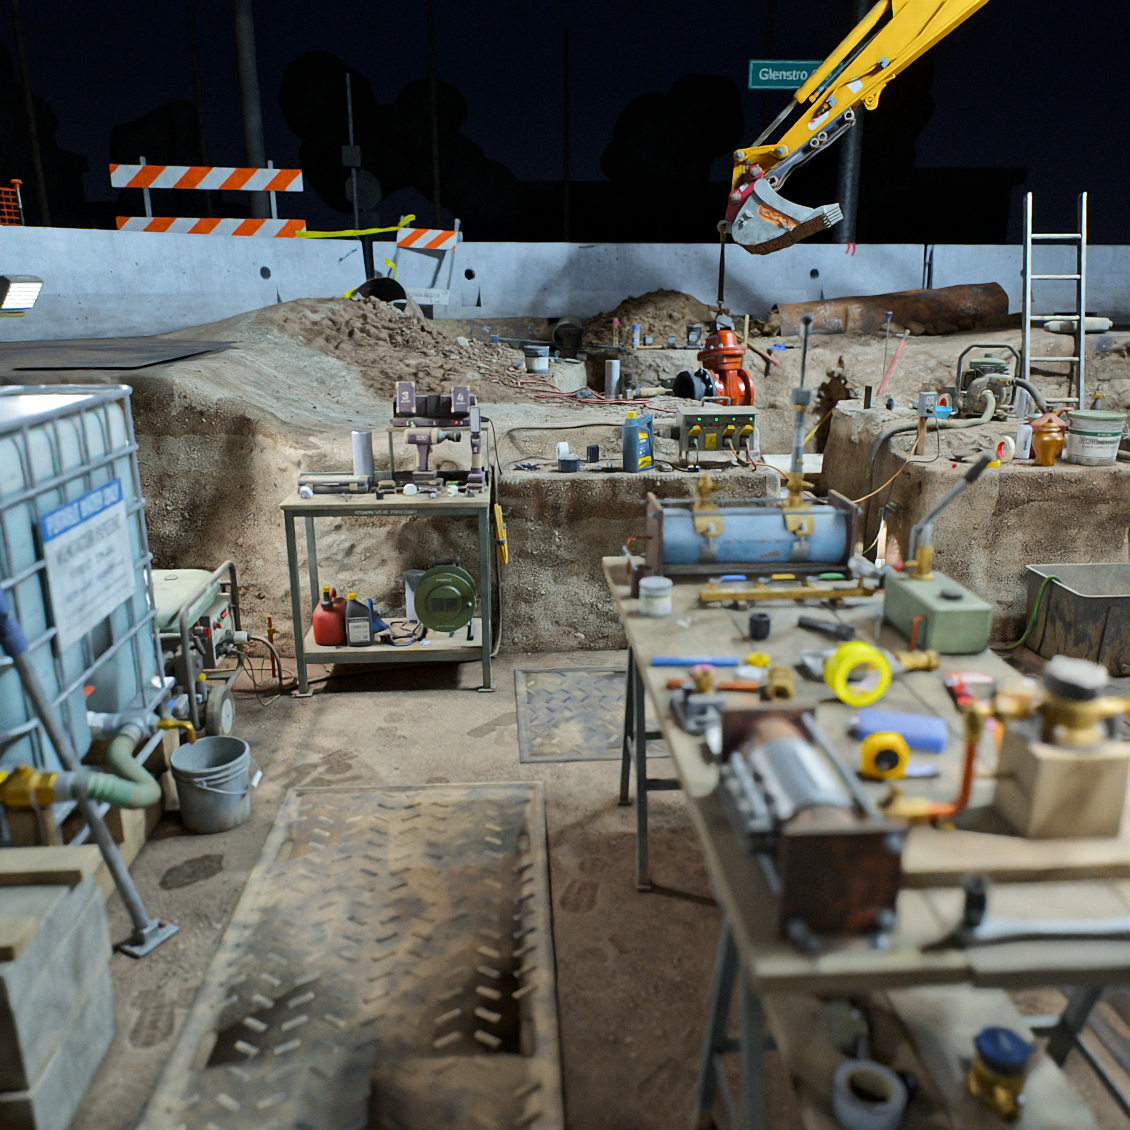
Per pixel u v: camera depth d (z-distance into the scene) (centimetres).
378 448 447.3
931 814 150.7
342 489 412.0
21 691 231.6
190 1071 219.0
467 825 317.0
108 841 244.3
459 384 649.2
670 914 272.8
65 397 287.8
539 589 464.6
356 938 261.8
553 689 423.5
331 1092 212.5
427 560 461.6
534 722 391.6
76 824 280.4
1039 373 722.5
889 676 203.7
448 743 374.9
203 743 326.8
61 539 247.1
